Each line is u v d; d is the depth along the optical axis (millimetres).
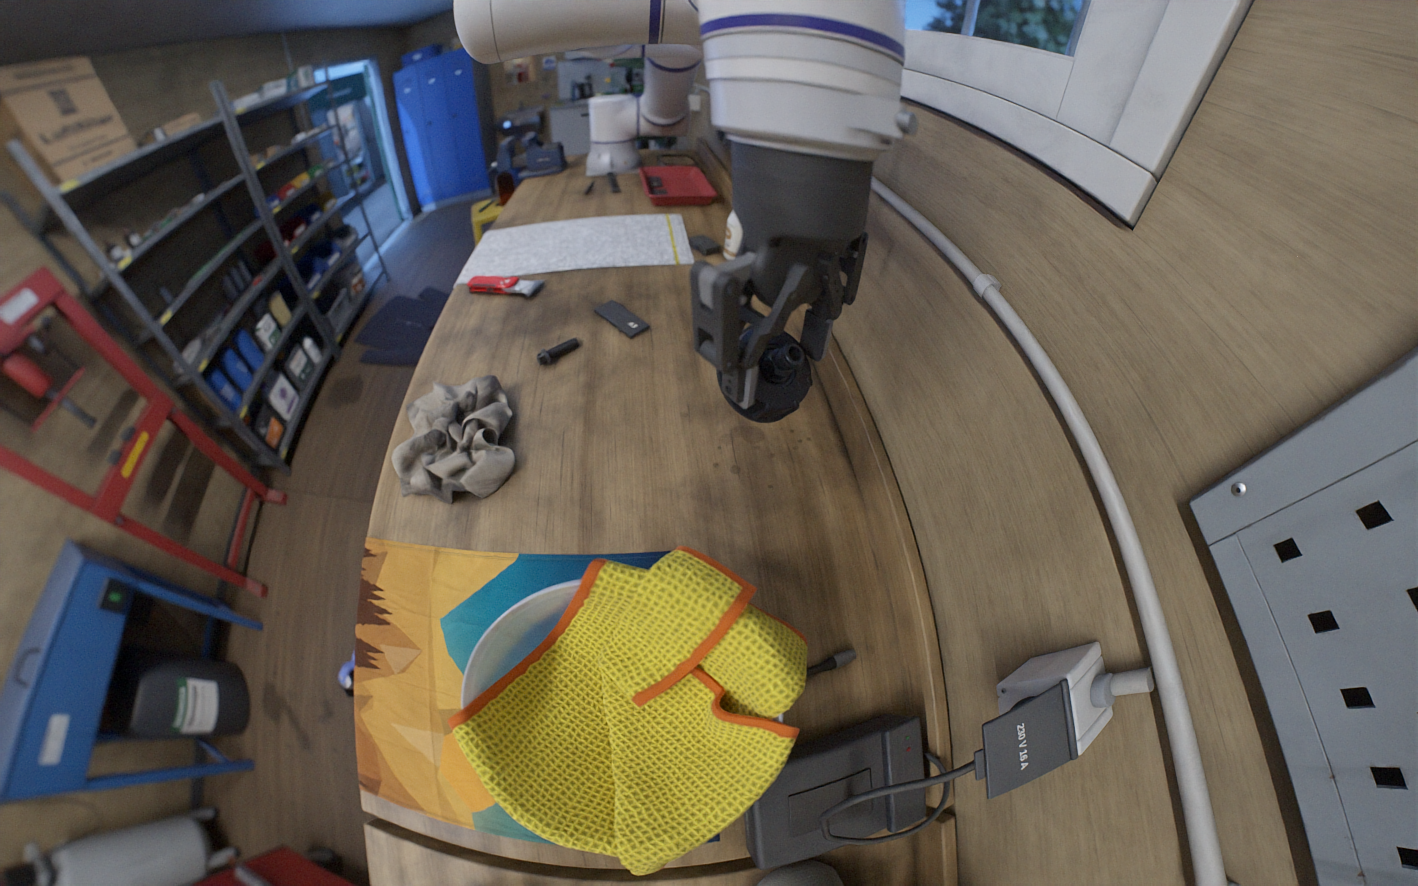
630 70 1306
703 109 1275
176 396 620
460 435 467
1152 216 57
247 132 696
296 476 1270
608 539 414
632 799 126
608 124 1003
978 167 204
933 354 335
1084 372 141
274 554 979
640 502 445
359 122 4006
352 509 1226
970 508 274
